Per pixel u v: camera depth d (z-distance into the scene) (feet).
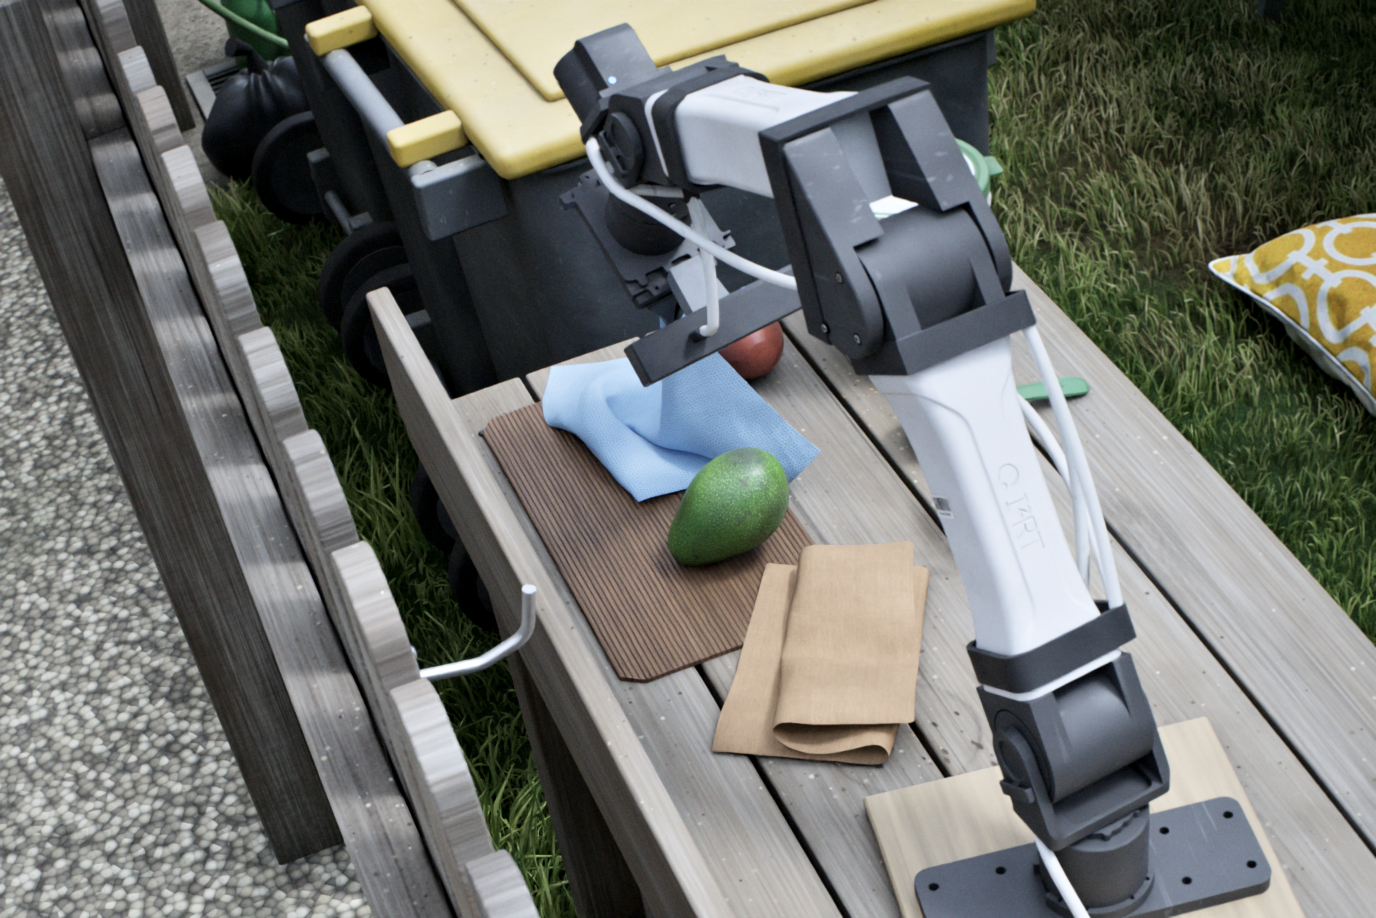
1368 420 8.827
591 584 4.929
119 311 6.432
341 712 4.258
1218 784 4.162
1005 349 3.552
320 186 10.849
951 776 4.372
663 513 5.049
